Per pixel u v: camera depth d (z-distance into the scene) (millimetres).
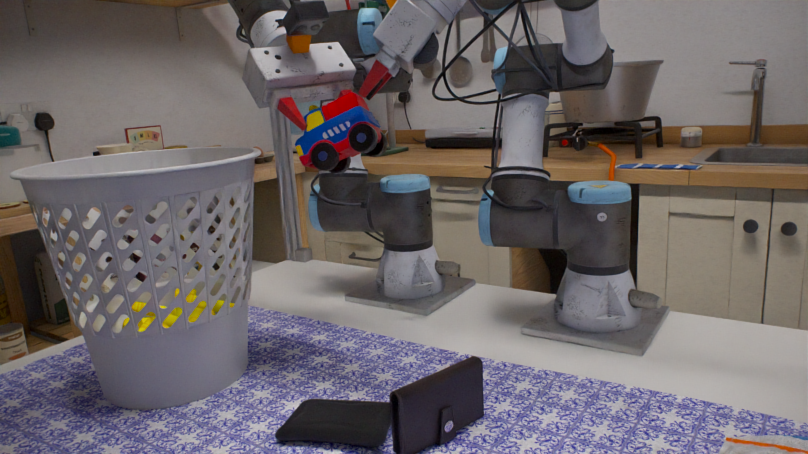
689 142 1936
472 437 649
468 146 2286
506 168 915
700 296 1573
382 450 635
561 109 2147
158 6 2184
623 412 680
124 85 2101
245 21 797
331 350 888
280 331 971
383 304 1052
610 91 1750
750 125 1865
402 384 774
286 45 764
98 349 732
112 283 862
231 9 2454
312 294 1150
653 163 1646
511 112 942
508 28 2323
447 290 1091
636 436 633
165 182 658
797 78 1858
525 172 905
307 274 1278
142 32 2141
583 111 1810
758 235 1461
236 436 678
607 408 690
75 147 1978
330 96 808
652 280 1624
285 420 705
